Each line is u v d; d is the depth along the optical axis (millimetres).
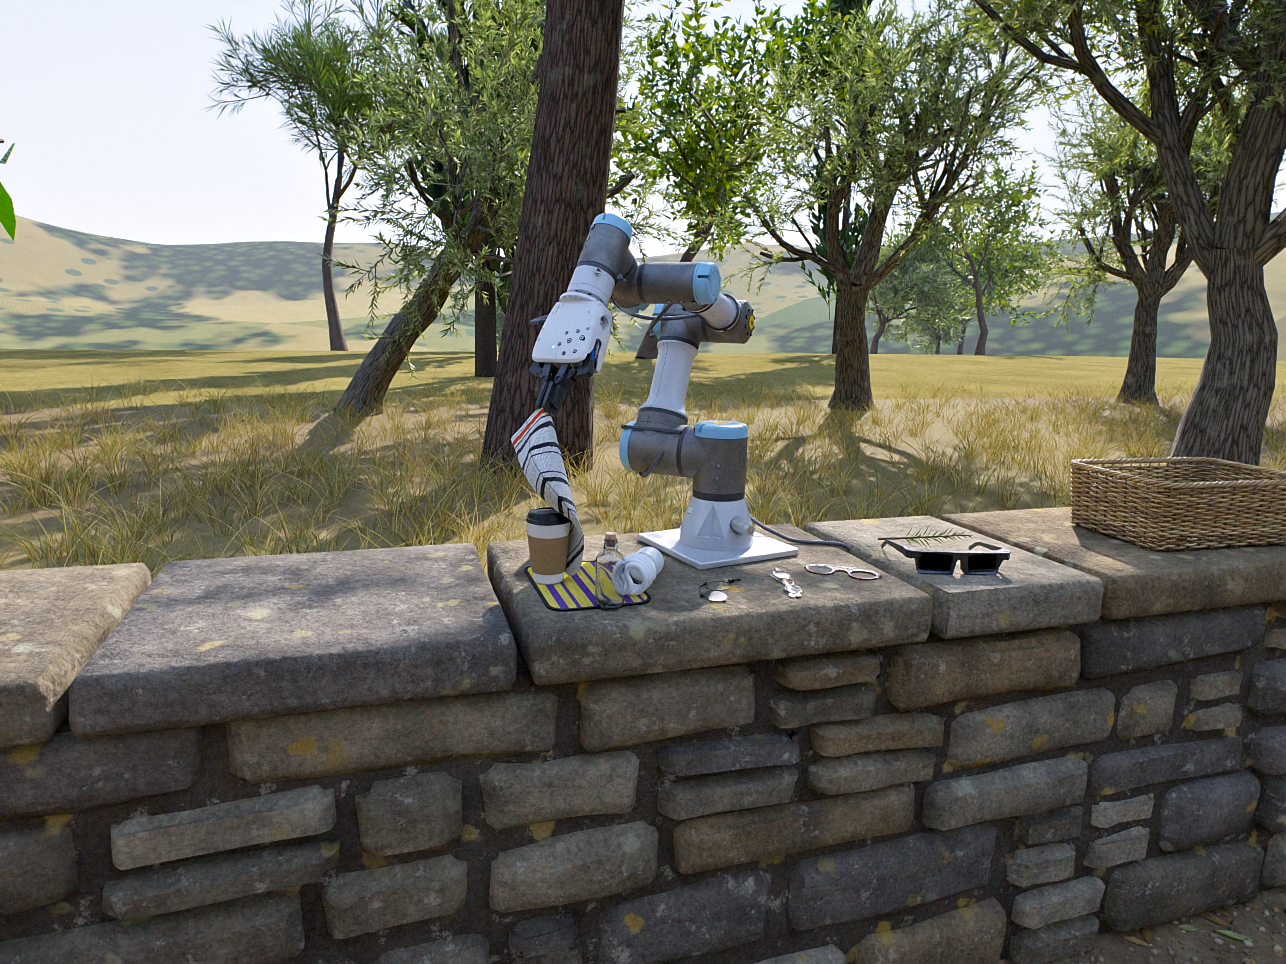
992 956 1413
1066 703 1376
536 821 1125
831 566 1329
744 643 1121
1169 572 1353
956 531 1582
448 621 1062
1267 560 1433
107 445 6163
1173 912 1536
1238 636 1457
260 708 940
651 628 1075
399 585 1196
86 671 893
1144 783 1482
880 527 1601
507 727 1077
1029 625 1276
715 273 1244
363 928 1060
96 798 926
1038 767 1384
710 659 1112
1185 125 5059
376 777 1050
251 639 990
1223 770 1535
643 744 1160
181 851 965
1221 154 11116
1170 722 1462
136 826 961
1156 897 1508
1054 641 1331
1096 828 1478
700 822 1202
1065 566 1369
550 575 1197
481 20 7703
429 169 7823
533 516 1179
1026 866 1403
